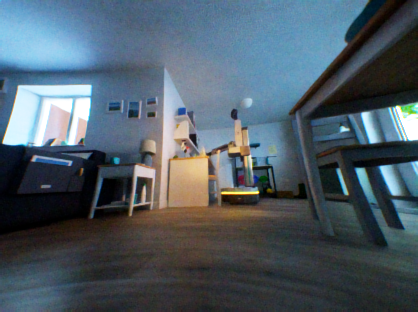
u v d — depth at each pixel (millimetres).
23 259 625
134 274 397
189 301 295
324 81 652
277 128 4013
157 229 800
